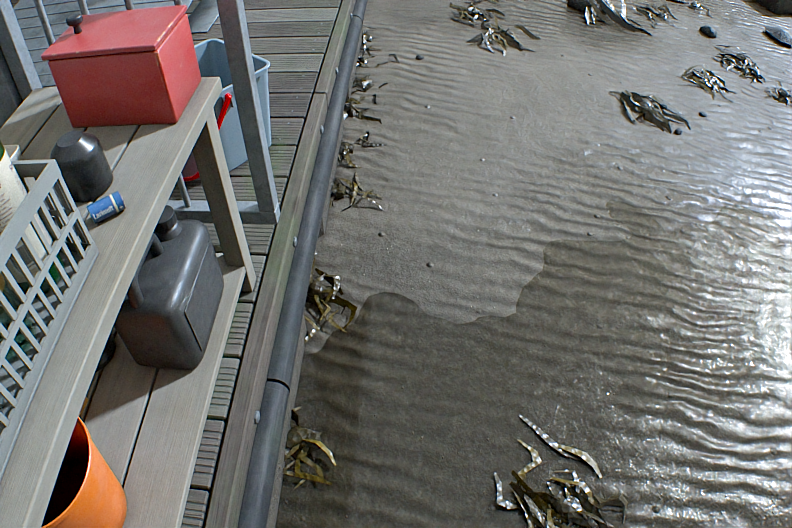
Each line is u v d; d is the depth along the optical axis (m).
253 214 1.361
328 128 1.867
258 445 1.131
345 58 2.190
